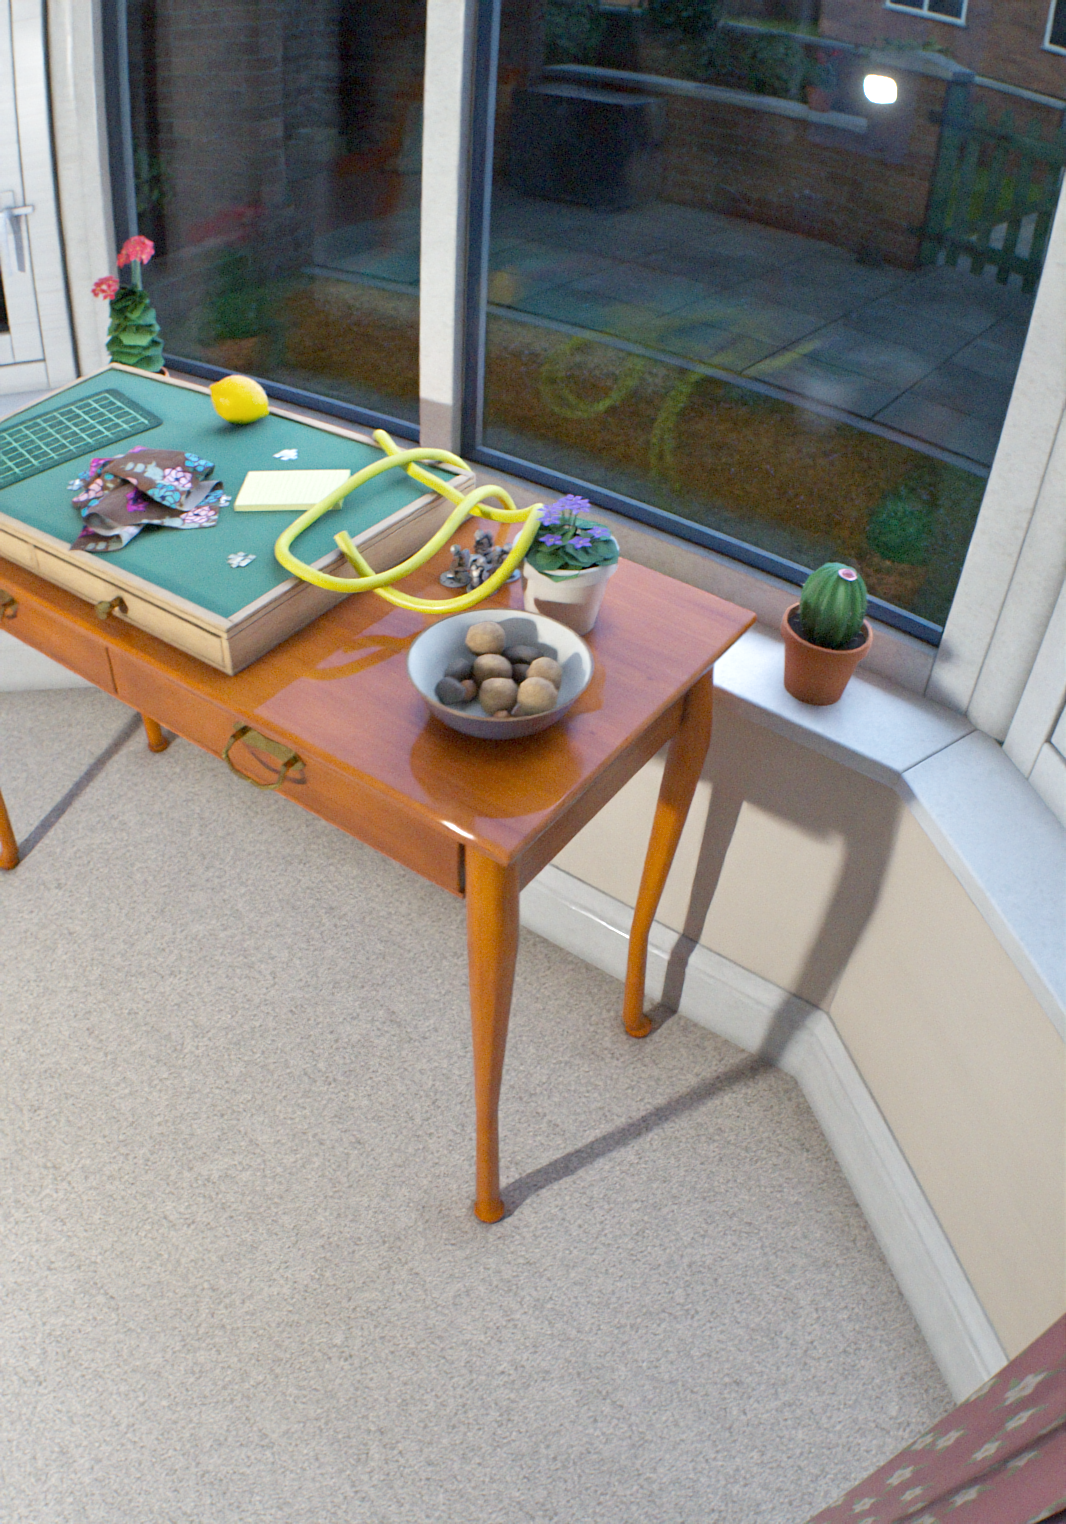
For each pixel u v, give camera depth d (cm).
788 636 119.5
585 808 109.4
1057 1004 98.7
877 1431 127.2
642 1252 143.4
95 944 170.8
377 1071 159.6
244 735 108.5
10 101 135.6
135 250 139.8
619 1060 163.5
